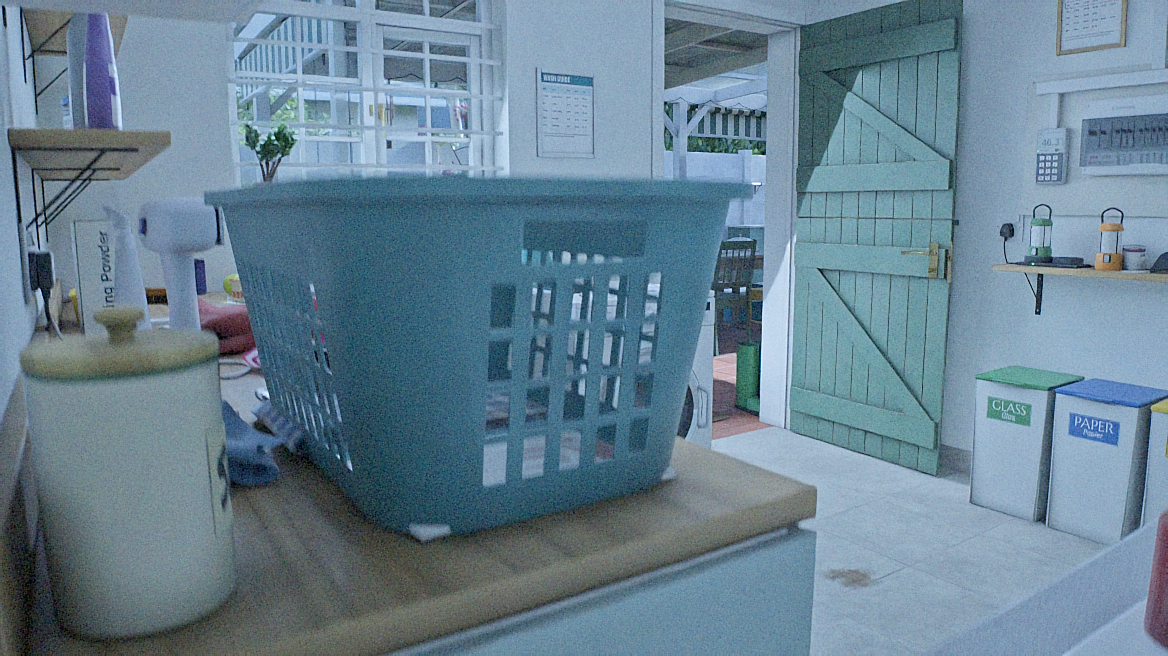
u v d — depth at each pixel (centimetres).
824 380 383.1
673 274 64.5
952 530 278.3
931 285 327.9
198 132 240.6
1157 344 272.2
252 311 86.2
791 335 402.8
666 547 61.0
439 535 59.3
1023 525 280.8
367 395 57.0
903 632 211.2
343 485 67.9
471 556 56.6
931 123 321.0
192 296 107.1
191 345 46.0
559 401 61.6
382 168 278.9
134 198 233.1
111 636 44.5
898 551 262.2
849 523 286.8
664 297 64.7
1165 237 267.0
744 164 1057.6
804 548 67.7
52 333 132.5
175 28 233.3
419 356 54.9
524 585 54.1
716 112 779.0
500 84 301.4
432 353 55.0
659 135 336.8
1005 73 309.8
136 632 44.8
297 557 56.4
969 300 332.5
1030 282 309.6
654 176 337.9
